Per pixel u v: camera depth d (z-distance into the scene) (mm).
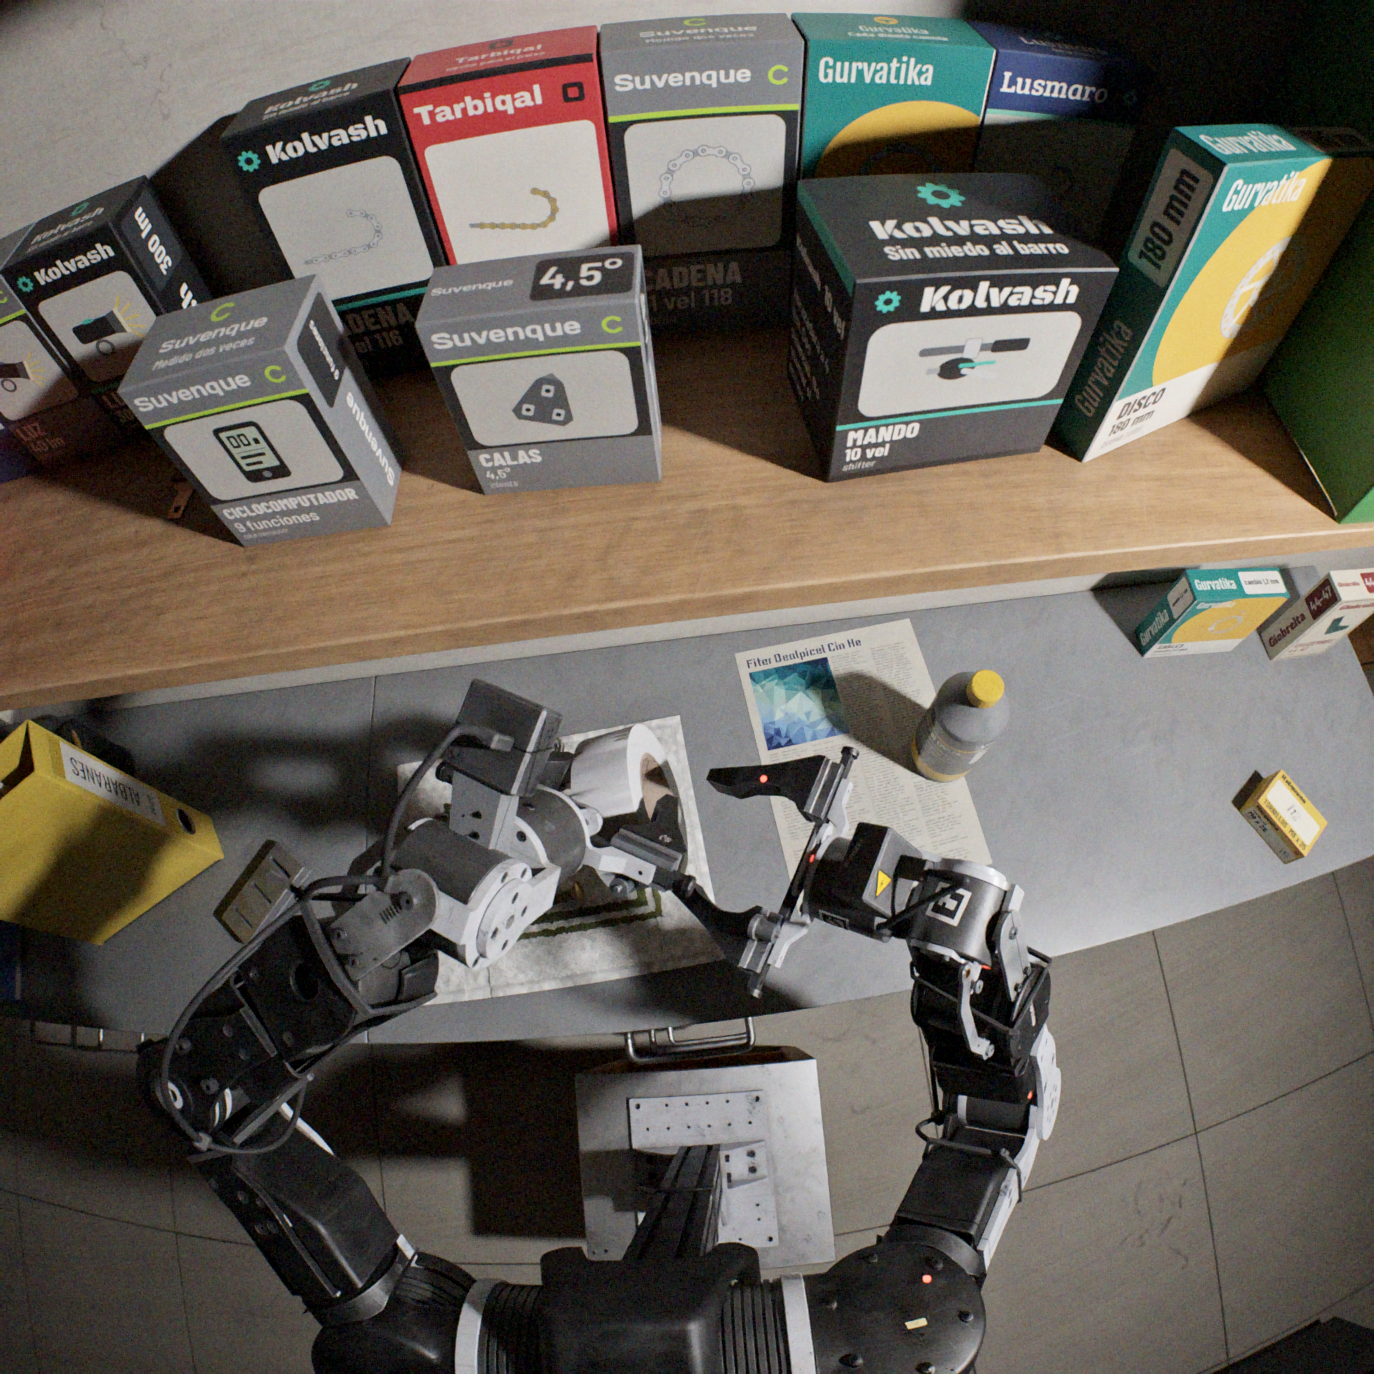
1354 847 749
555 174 314
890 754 807
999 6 304
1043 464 377
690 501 360
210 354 248
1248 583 753
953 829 769
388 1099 1361
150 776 769
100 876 598
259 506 323
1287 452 392
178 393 252
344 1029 295
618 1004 685
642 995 690
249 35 252
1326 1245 1163
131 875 633
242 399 264
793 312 356
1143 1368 1079
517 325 272
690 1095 1000
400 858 315
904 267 265
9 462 364
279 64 271
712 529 353
